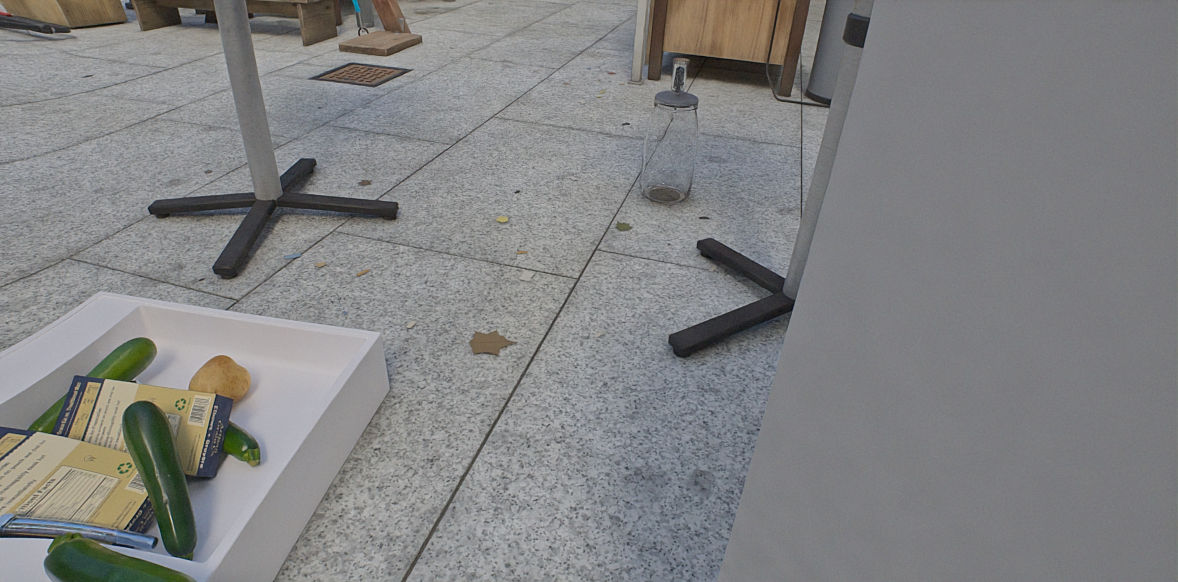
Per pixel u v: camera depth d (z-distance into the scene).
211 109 2.148
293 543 0.769
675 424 0.986
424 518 0.820
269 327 0.968
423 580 0.746
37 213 1.459
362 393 0.920
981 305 0.159
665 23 2.618
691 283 1.343
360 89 2.404
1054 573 0.161
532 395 1.025
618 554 0.790
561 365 1.092
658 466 0.913
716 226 1.578
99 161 1.736
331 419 0.836
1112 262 0.132
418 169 1.788
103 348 0.922
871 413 0.197
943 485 0.182
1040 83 0.134
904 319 0.179
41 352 0.877
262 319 0.970
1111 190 0.129
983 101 0.145
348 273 1.307
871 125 0.171
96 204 1.514
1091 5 0.124
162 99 2.229
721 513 0.850
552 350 1.126
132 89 2.321
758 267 1.318
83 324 0.936
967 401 0.169
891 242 0.176
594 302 1.263
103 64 2.596
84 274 1.252
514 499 0.852
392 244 1.418
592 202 1.663
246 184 1.644
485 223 1.529
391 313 1.197
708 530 0.826
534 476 0.887
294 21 3.459
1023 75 0.136
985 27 0.140
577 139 2.064
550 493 0.863
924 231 0.167
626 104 2.417
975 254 0.157
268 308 1.190
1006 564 0.171
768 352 1.154
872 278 0.184
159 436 0.705
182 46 2.915
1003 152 0.145
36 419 0.832
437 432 0.948
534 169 1.831
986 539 0.174
